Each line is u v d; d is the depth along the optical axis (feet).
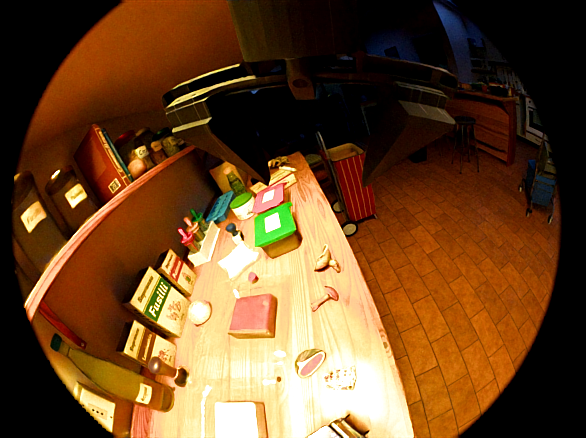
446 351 1.989
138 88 1.419
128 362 0.845
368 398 0.558
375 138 0.348
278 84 0.269
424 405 1.450
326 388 0.683
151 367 0.741
